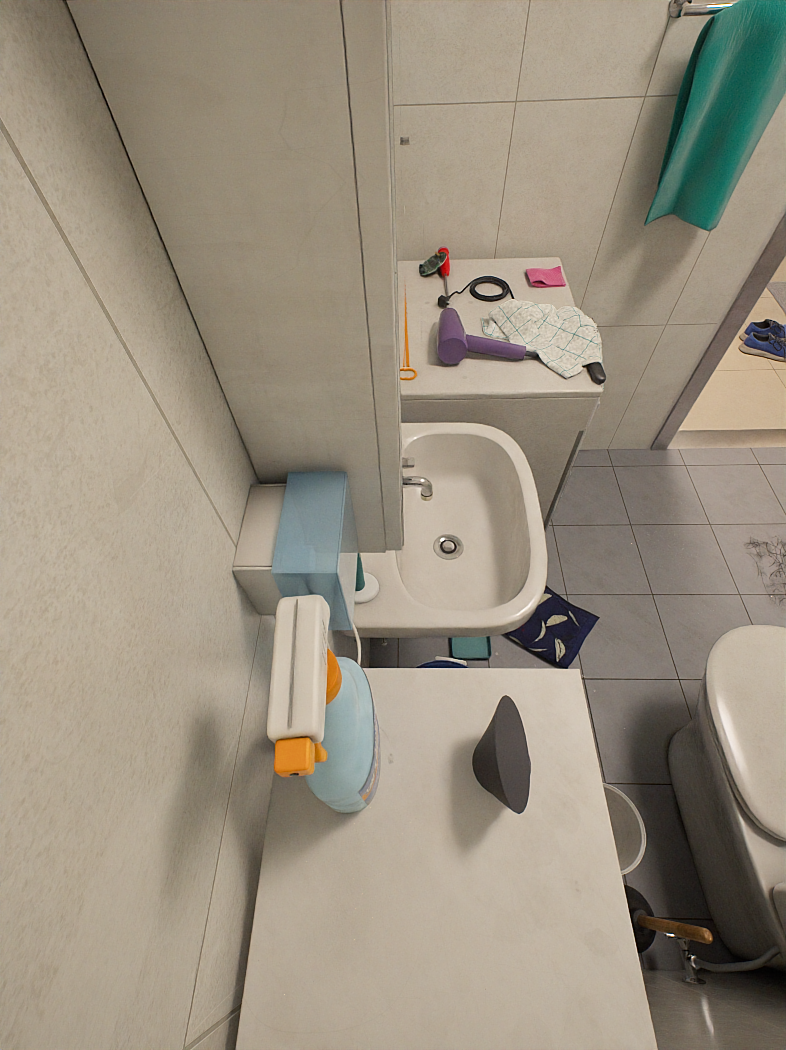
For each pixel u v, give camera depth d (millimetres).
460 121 1229
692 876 1324
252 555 395
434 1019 370
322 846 431
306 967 388
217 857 360
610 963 385
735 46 1062
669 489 2041
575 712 487
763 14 1021
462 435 1125
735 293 1590
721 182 1215
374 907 407
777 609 1737
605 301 1609
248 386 367
